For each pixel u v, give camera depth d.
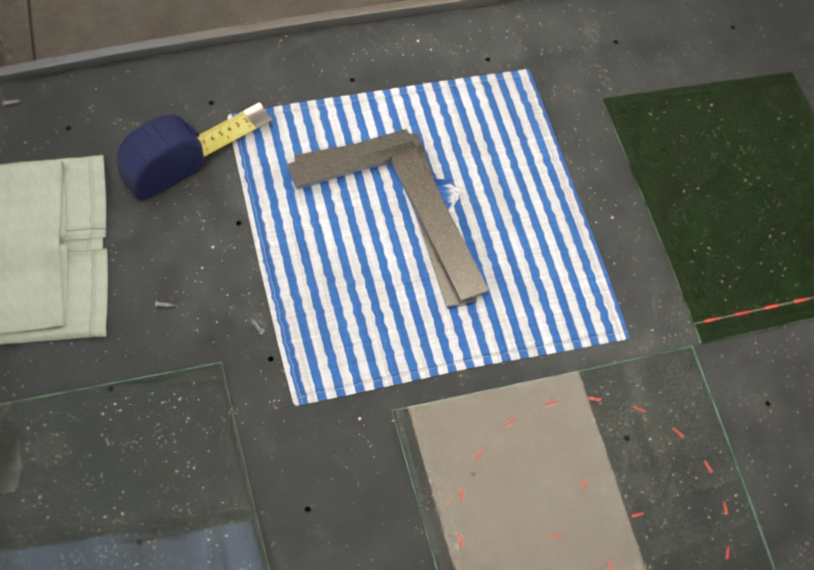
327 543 1.134
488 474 1.178
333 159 1.315
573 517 1.164
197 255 1.264
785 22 1.483
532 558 1.142
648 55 1.436
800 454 1.211
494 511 1.161
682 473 1.193
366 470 1.171
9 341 1.197
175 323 1.226
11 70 1.339
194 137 1.264
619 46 1.439
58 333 1.201
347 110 1.361
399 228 1.296
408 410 1.202
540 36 1.435
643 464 1.195
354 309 1.248
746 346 1.264
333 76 1.384
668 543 1.158
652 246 1.312
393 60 1.400
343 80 1.382
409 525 1.148
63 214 1.267
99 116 1.335
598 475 1.186
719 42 1.457
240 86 1.367
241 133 1.324
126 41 2.460
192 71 1.372
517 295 1.270
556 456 1.192
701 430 1.216
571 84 1.405
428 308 1.255
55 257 1.233
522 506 1.166
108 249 1.259
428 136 1.353
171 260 1.259
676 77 1.424
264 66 1.383
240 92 1.364
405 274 1.271
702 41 1.454
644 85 1.414
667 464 1.196
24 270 1.227
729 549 1.159
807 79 1.442
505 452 1.190
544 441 1.198
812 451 1.214
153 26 2.483
